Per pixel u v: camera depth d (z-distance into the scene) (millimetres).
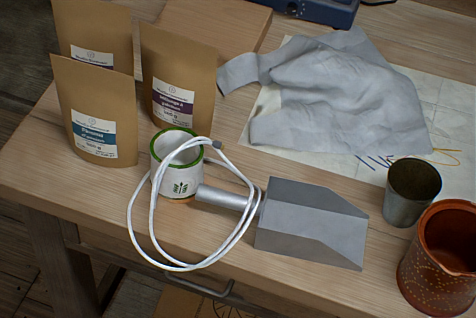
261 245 1121
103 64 1225
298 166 1237
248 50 1344
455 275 977
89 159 1205
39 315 1989
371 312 1079
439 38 1450
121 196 1181
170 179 1131
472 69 1401
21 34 2640
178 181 1128
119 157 1186
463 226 1077
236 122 1290
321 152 1257
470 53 1429
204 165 1228
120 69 1236
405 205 1102
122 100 1094
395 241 1156
